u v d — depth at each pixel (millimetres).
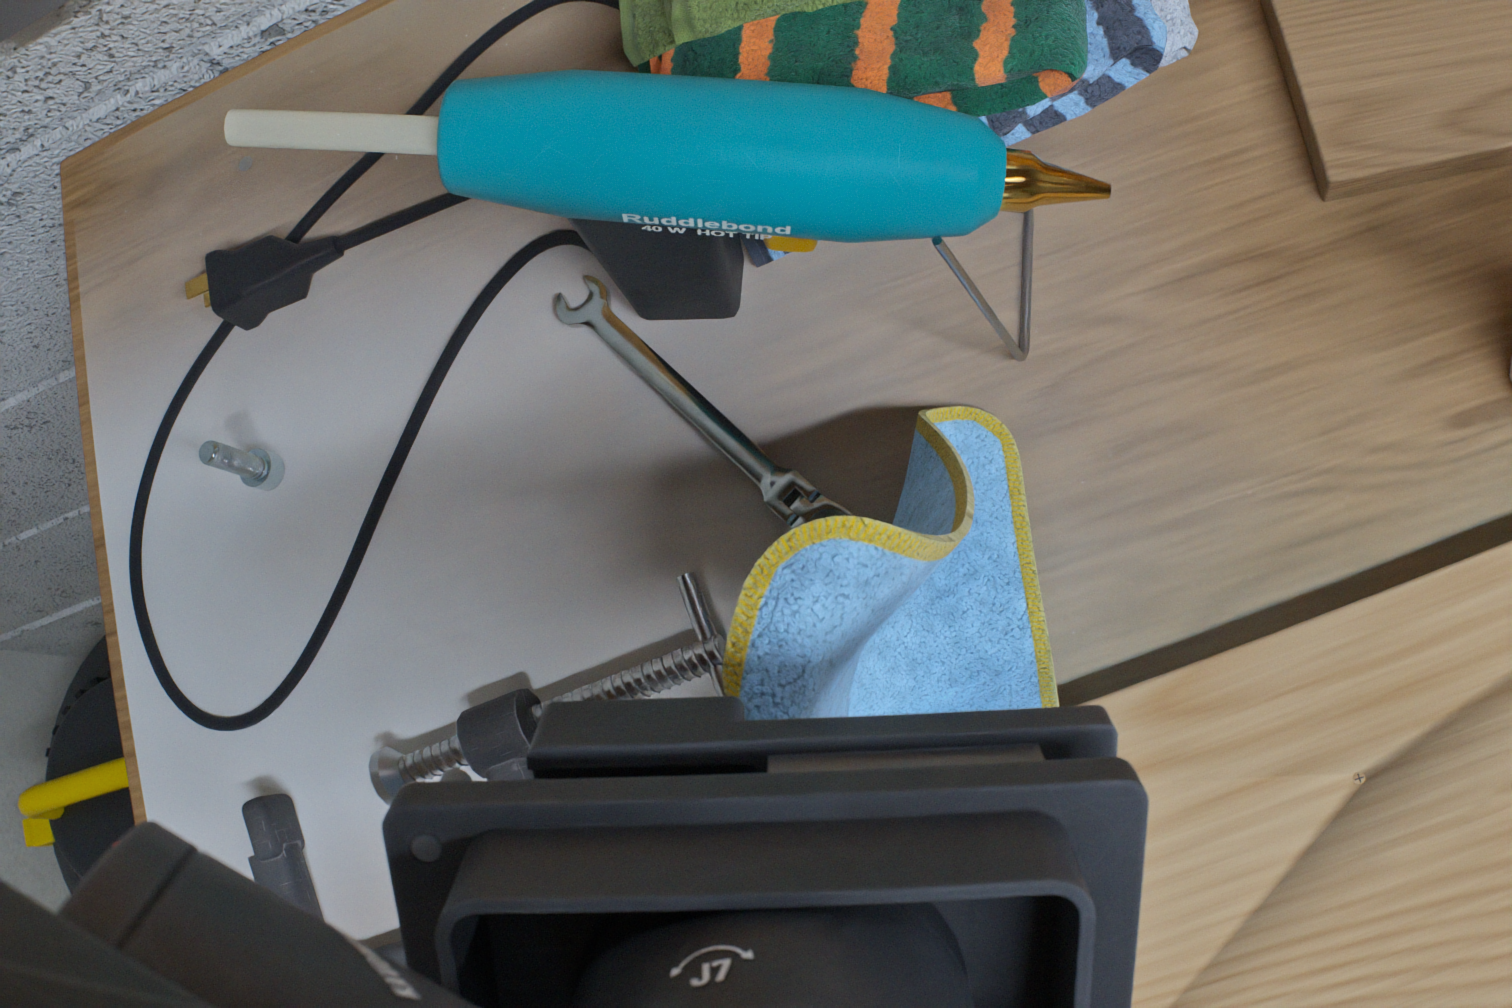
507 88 350
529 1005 189
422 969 187
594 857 172
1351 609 384
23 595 1199
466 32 535
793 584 242
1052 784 178
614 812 179
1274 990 371
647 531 473
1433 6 407
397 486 503
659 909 163
